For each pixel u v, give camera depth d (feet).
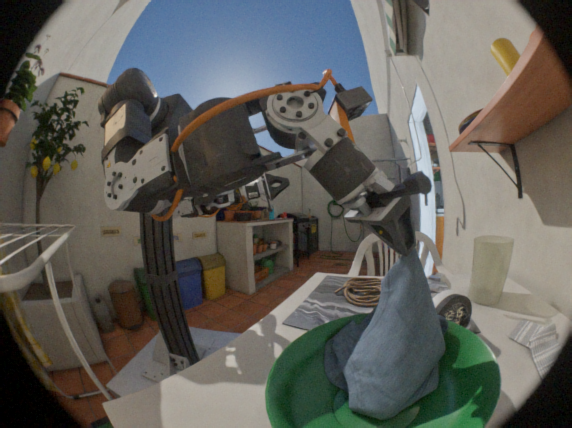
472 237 1.800
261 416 0.301
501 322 0.357
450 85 1.699
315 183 14.051
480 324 0.472
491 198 1.295
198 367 0.519
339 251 12.991
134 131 0.546
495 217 1.205
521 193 0.693
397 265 0.584
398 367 0.334
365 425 0.209
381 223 0.436
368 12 4.392
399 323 0.442
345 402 0.344
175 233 5.127
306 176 14.421
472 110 1.352
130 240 3.669
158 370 0.823
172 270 1.168
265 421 0.277
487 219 1.396
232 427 0.226
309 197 14.255
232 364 0.591
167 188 0.465
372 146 12.000
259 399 0.390
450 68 1.451
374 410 0.246
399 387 0.276
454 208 2.551
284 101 0.471
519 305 0.340
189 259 5.007
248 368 0.577
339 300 1.285
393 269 0.596
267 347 0.755
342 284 1.615
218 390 0.405
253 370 0.567
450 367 0.285
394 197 0.404
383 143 11.605
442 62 1.592
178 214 1.577
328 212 13.156
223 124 0.490
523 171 0.633
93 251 2.559
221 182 0.529
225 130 0.490
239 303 5.246
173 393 0.309
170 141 0.471
